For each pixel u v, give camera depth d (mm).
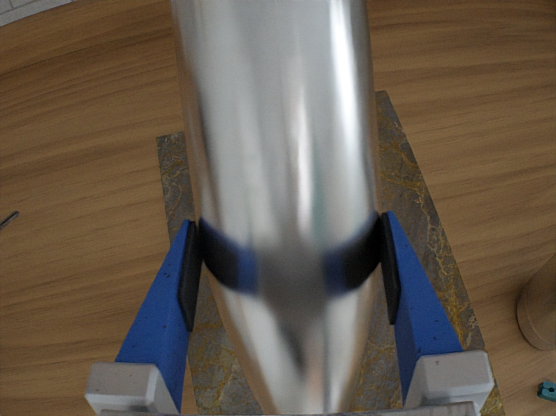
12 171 486
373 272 171
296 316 160
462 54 560
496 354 398
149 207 465
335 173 150
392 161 486
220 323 413
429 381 115
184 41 151
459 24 585
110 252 444
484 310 417
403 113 516
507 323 410
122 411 110
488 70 549
